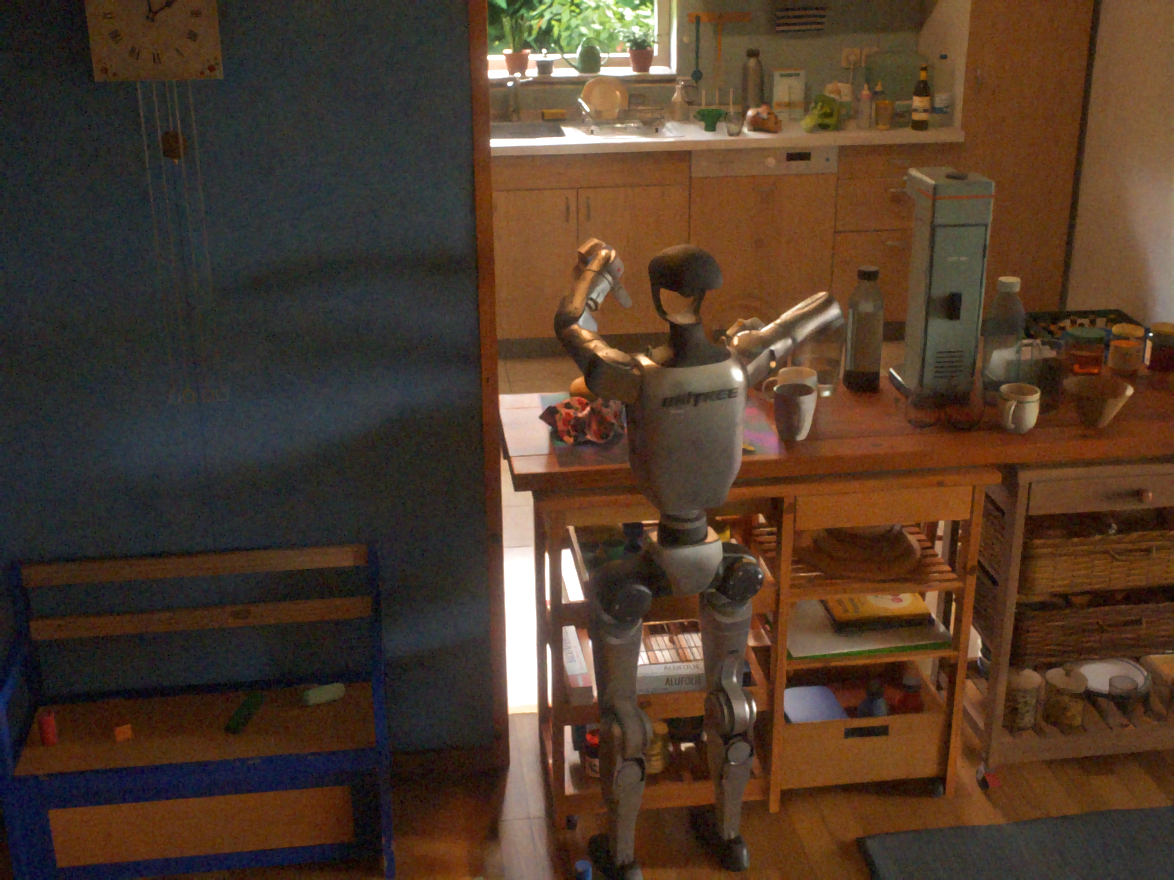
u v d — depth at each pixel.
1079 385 3.146
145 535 3.121
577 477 2.903
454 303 3.028
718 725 3.002
